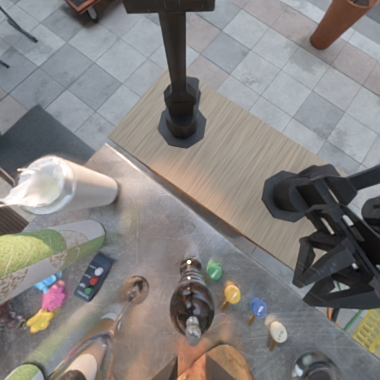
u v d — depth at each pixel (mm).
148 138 504
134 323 246
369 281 149
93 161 288
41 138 1095
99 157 289
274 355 244
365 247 161
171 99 351
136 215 274
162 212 276
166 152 498
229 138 512
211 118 522
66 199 161
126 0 106
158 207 277
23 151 1076
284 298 258
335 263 146
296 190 405
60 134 1103
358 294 142
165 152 498
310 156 509
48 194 172
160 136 506
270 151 508
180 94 331
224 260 265
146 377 235
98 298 251
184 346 243
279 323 246
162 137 506
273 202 471
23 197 150
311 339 249
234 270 263
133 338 243
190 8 115
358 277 158
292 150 510
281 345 247
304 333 250
